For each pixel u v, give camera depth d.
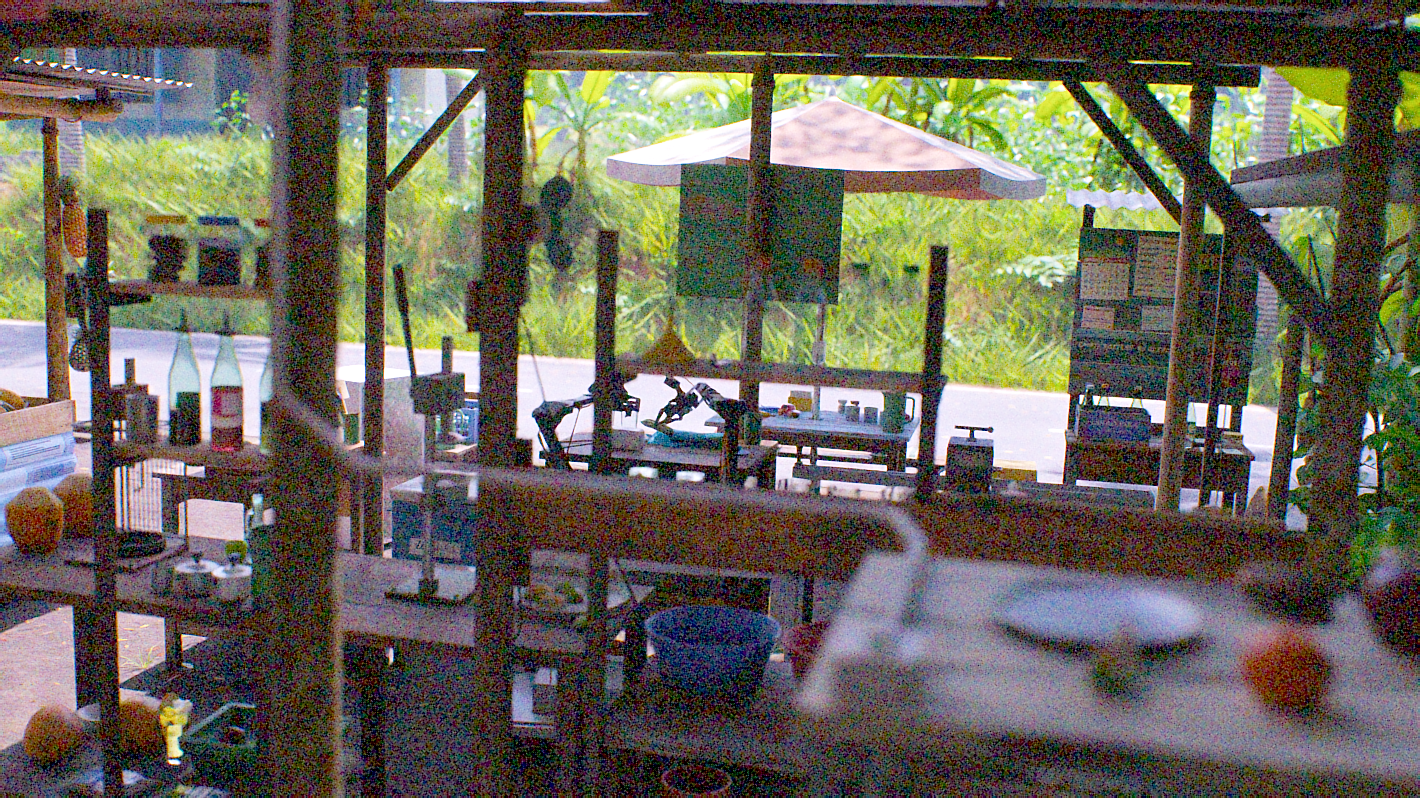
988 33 2.331
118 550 3.295
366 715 3.478
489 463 2.645
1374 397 5.352
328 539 1.550
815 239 5.043
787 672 3.181
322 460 1.530
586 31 2.495
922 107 19.196
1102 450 5.970
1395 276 6.248
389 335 15.551
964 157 6.306
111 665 3.004
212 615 2.959
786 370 2.665
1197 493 8.644
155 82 5.886
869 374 2.656
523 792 4.082
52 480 5.868
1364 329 2.247
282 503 1.527
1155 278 6.150
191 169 18.518
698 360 2.771
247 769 3.297
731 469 4.326
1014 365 14.074
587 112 17.502
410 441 6.916
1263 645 0.925
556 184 2.809
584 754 2.756
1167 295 6.147
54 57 6.355
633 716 2.870
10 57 2.767
